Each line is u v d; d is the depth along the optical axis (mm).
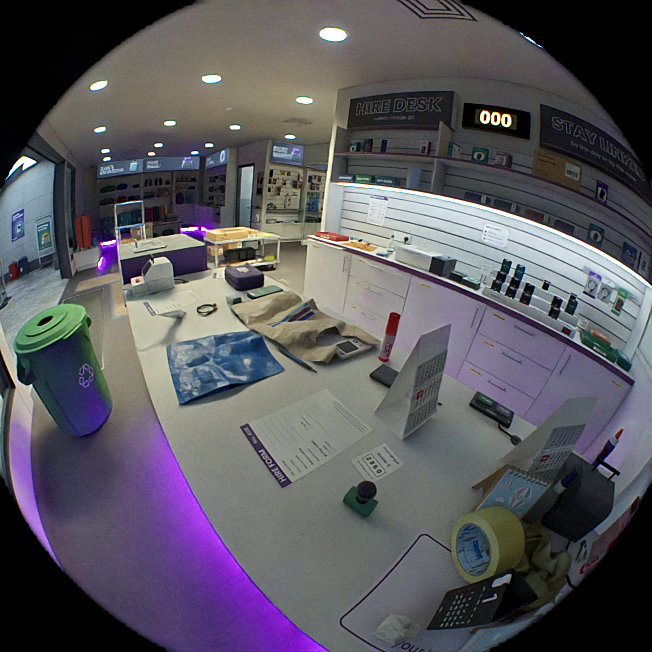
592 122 608
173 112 2457
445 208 1853
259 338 648
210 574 706
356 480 377
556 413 292
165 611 450
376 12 639
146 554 679
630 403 716
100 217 5611
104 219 5533
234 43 1035
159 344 624
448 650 104
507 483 272
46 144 1037
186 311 806
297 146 5431
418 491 361
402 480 380
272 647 438
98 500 802
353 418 498
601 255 1038
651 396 489
